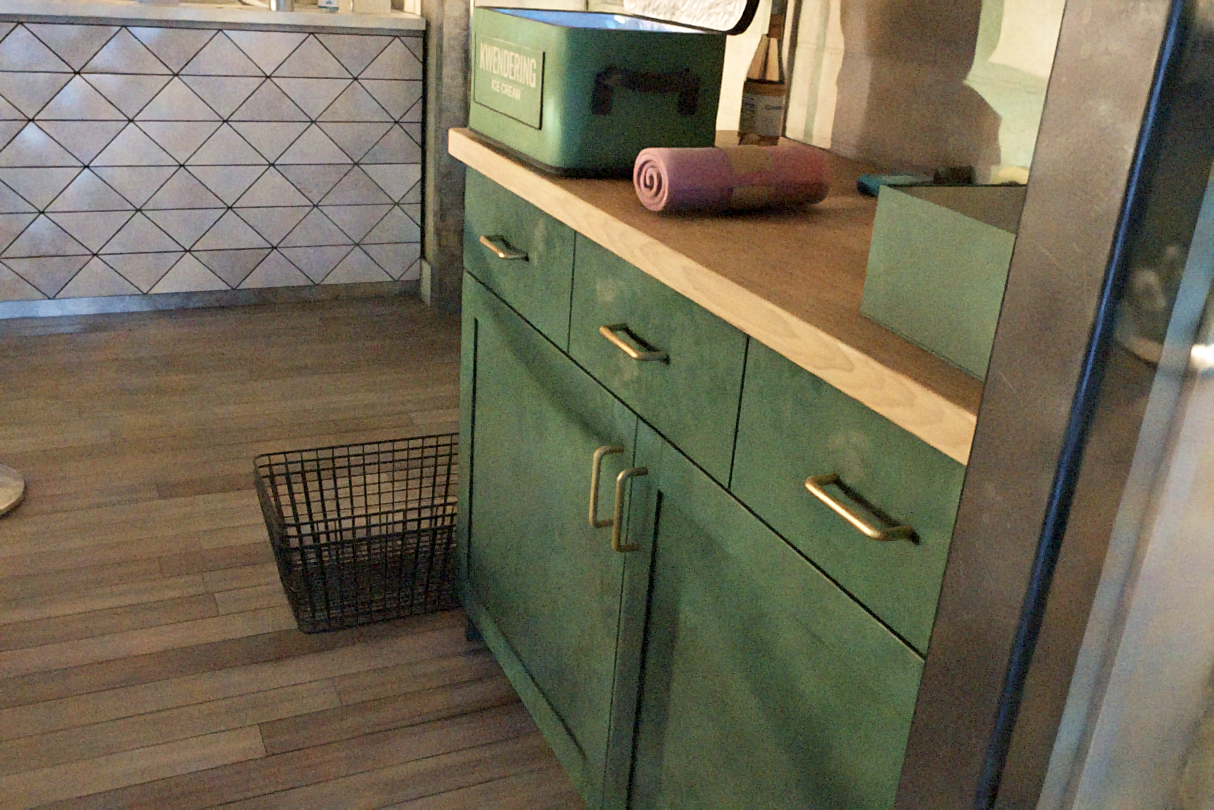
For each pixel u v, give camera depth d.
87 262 3.430
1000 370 0.479
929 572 0.859
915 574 0.874
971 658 0.513
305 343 3.428
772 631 1.082
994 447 0.487
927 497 0.853
